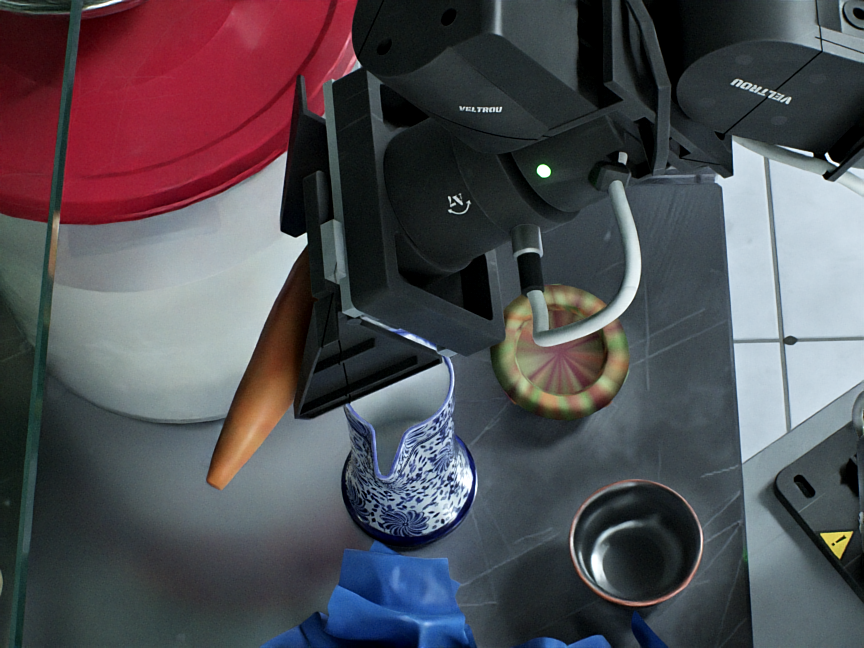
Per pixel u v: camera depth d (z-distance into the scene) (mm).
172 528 1143
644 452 1149
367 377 856
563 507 1137
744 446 2094
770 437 2096
